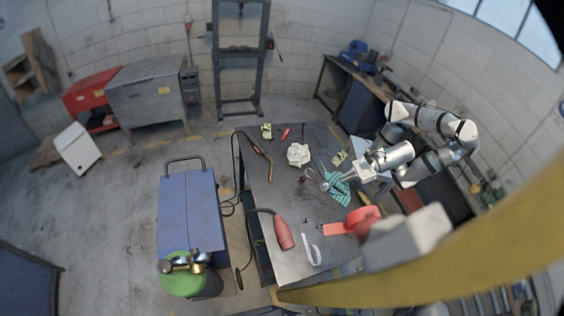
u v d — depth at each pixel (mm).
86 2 873
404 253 204
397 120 736
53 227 1207
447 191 1550
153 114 1785
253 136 1039
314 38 2225
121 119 1666
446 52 1115
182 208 907
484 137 989
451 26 893
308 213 774
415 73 1645
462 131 415
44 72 1039
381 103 1968
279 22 1947
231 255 1420
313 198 824
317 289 541
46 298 664
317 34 2173
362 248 300
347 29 2129
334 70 2770
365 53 2009
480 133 1028
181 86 1680
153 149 2034
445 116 491
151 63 1705
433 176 1742
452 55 1060
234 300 1204
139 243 1357
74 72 1467
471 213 1192
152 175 1804
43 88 1114
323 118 2776
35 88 1219
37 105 1413
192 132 2270
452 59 1082
